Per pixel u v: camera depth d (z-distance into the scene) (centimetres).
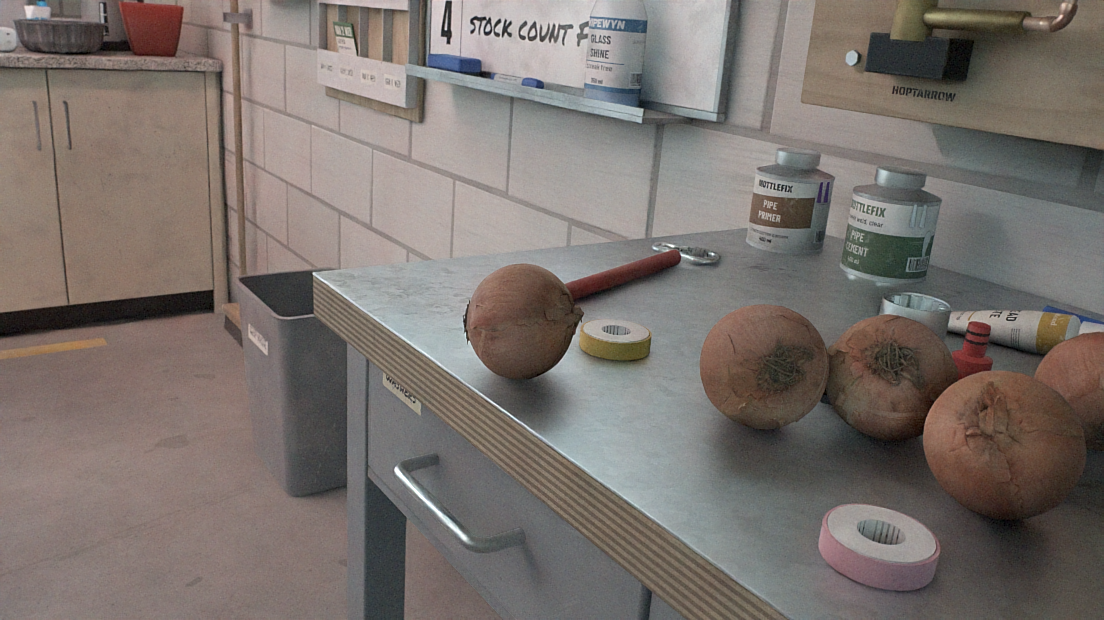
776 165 98.5
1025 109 74.3
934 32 80.0
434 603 178.7
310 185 249.8
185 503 206.6
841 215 106.9
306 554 191.2
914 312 63.2
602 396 57.3
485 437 56.5
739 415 52.2
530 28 151.7
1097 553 43.5
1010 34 74.5
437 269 82.1
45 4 297.2
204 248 318.8
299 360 200.5
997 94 76.1
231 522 200.6
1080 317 77.1
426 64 182.3
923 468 50.9
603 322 66.8
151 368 277.7
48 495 205.4
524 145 160.0
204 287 322.9
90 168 290.2
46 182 284.1
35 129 278.0
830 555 40.7
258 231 293.7
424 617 174.4
